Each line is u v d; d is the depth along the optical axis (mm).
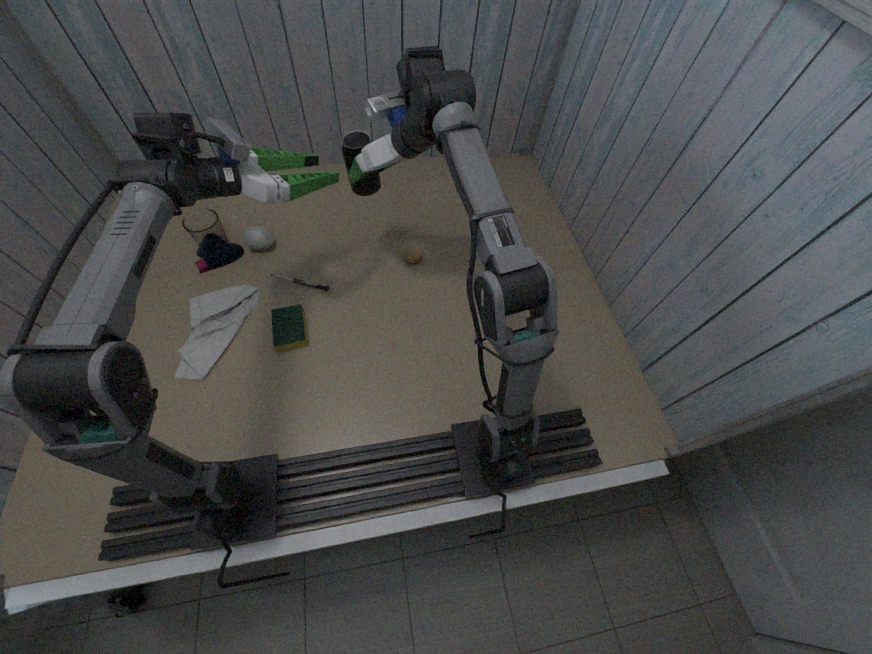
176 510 522
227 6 825
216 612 1170
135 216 418
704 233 673
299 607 1193
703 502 1388
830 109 467
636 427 811
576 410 790
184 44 868
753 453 1174
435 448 730
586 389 850
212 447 729
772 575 1149
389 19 904
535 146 1264
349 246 1025
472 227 437
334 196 1125
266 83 973
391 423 779
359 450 717
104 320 347
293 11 856
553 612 1232
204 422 753
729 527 1287
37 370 311
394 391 816
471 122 464
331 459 710
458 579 1263
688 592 1286
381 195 1141
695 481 1415
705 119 641
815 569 1025
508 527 1357
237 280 940
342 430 765
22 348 312
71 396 317
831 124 469
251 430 752
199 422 752
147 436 402
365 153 613
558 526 1369
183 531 627
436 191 1168
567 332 928
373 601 1215
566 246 1083
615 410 829
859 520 911
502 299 417
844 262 475
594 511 1404
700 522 1408
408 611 1208
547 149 1187
